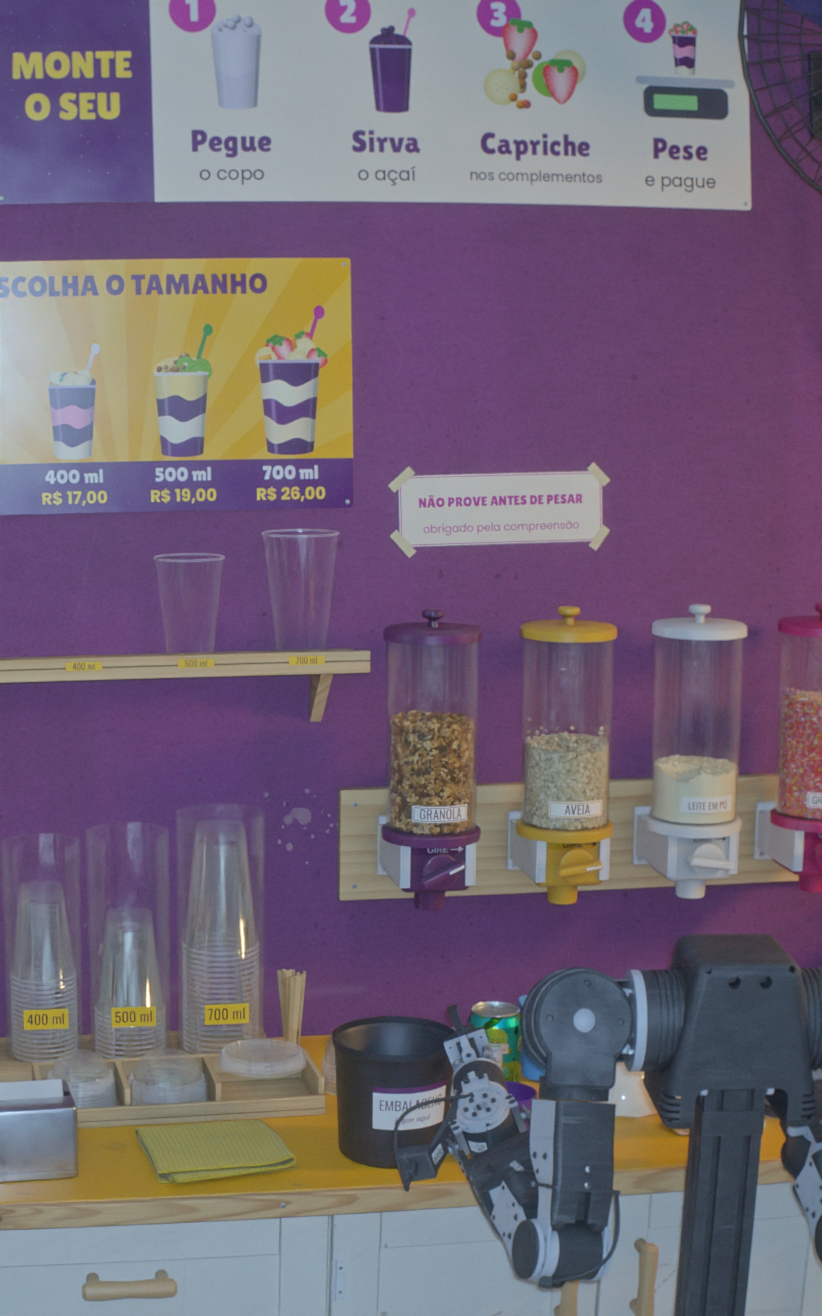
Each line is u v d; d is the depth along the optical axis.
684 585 2.748
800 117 2.630
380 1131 2.335
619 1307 2.367
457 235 2.648
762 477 2.723
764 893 2.837
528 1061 2.604
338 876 2.796
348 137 2.613
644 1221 2.346
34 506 2.691
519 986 2.848
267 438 2.685
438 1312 2.364
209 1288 2.346
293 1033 2.737
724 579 2.748
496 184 2.630
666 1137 2.398
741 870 2.808
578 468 2.712
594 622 2.651
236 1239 2.329
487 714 2.772
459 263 2.655
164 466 2.687
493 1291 2.362
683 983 1.943
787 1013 1.896
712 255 2.663
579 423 2.701
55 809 2.775
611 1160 1.935
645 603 2.751
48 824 2.779
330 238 2.643
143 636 2.735
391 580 2.733
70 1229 2.319
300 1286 2.344
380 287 2.658
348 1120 2.363
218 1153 2.382
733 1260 1.990
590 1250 1.929
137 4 2.570
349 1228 2.332
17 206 2.622
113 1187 2.323
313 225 2.639
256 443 2.686
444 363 2.680
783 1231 2.364
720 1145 1.959
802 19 2.420
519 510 2.719
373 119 2.609
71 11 2.569
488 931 2.831
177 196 2.620
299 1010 2.733
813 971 1.942
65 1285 2.338
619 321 2.676
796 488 2.728
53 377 2.660
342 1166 2.360
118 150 2.606
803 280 2.673
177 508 2.698
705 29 2.597
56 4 2.567
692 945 1.966
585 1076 1.929
